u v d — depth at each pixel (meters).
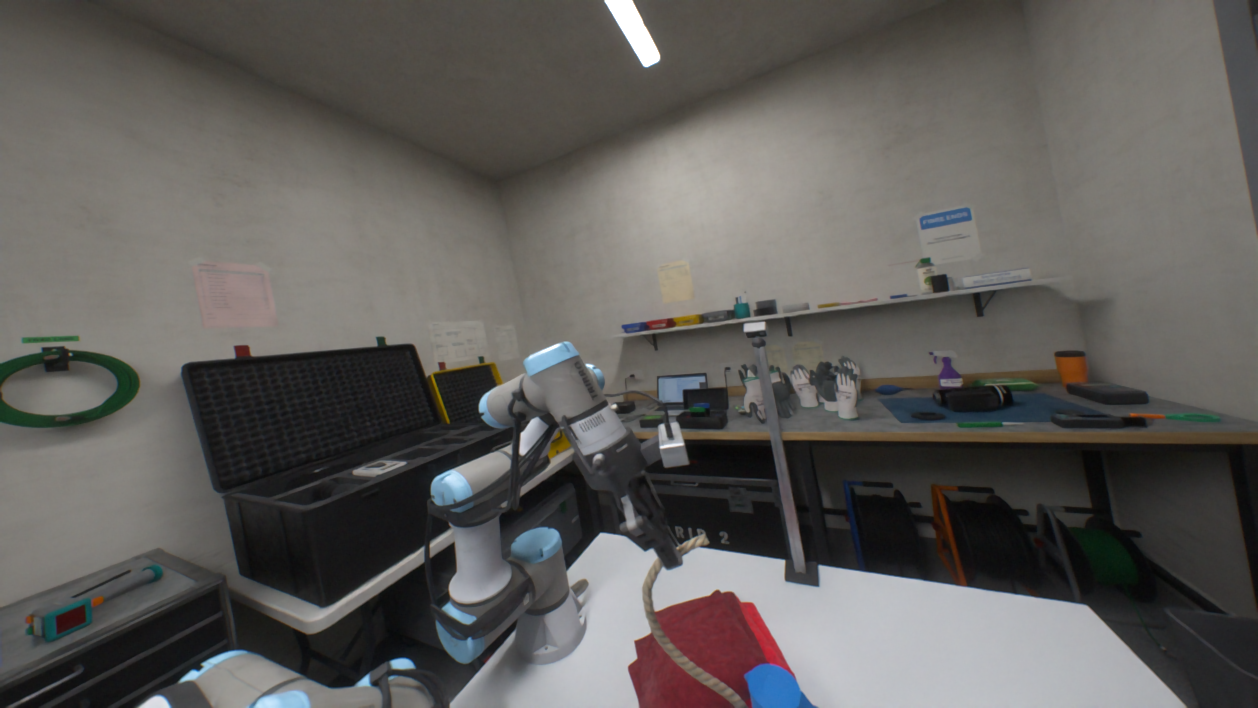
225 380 1.268
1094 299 1.452
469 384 2.163
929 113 1.698
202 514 1.217
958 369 1.725
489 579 0.529
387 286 1.911
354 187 1.843
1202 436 0.958
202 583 0.864
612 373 2.528
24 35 1.066
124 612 0.791
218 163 1.399
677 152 2.215
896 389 1.720
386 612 1.488
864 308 1.866
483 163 2.528
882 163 1.788
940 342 1.746
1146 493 1.380
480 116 2.020
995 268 1.641
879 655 0.539
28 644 0.725
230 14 1.284
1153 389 1.275
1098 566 1.293
